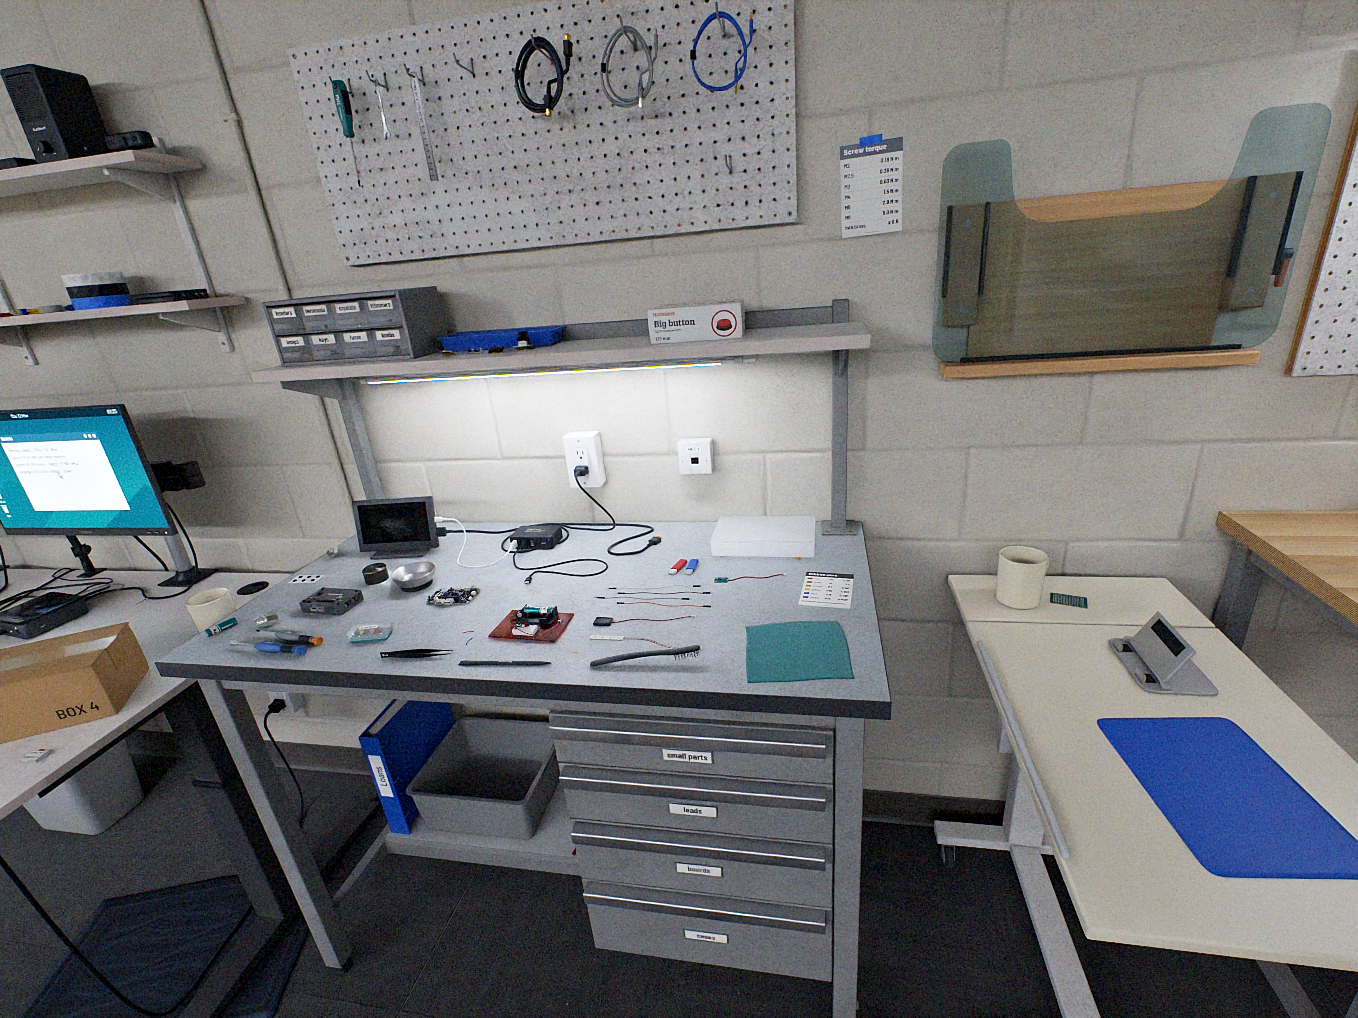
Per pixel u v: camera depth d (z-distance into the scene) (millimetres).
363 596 1242
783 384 1293
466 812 1497
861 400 1276
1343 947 609
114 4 1254
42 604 1508
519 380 1398
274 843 1272
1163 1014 1223
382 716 1522
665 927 1147
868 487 1342
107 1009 1395
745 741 914
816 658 934
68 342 1587
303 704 1926
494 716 1806
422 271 1344
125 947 1526
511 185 1220
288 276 1407
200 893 1646
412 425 1493
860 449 1318
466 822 1514
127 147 1261
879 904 1472
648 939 1169
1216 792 780
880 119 1089
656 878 1101
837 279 1198
